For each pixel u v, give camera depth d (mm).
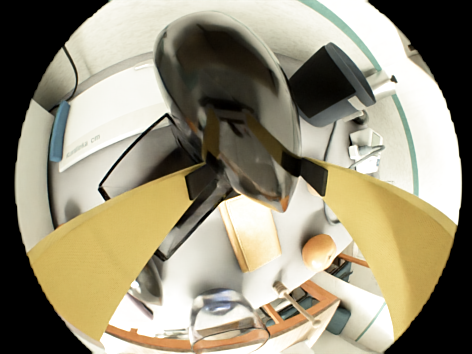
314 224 213
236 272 167
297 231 200
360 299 387
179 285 143
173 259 144
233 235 160
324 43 166
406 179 233
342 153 253
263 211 169
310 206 211
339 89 123
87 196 110
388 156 302
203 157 53
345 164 254
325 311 252
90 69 80
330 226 227
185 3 60
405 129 193
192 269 150
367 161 233
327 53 101
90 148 104
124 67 124
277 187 57
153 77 133
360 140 237
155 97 135
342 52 113
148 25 77
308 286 419
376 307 243
